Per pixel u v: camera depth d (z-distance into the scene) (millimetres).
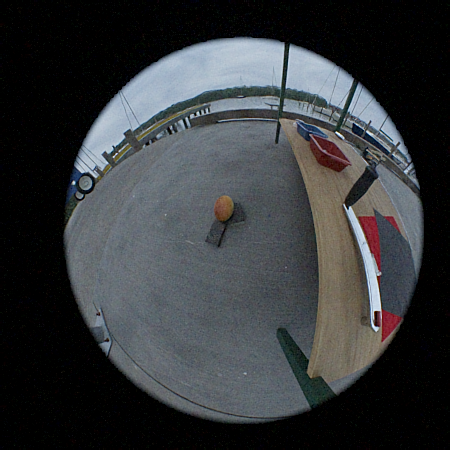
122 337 198
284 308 290
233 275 351
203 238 416
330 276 132
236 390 155
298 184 513
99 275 339
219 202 385
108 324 207
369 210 177
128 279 343
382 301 83
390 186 548
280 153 663
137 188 681
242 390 155
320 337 94
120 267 371
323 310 112
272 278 337
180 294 325
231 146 750
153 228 461
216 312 299
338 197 198
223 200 380
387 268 107
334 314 105
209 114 1102
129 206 586
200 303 312
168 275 357
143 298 309
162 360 193
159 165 793
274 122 1125
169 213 491
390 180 612
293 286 318
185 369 189
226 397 136
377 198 195
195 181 578
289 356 136
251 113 1071
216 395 139
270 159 625
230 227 428
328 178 228
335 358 69
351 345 71
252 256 374
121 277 345
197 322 282
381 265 114
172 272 362
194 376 178
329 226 169
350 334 81
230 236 412
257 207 461
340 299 113
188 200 514
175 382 149
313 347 96
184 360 209
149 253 401
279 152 670
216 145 791
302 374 76
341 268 134
